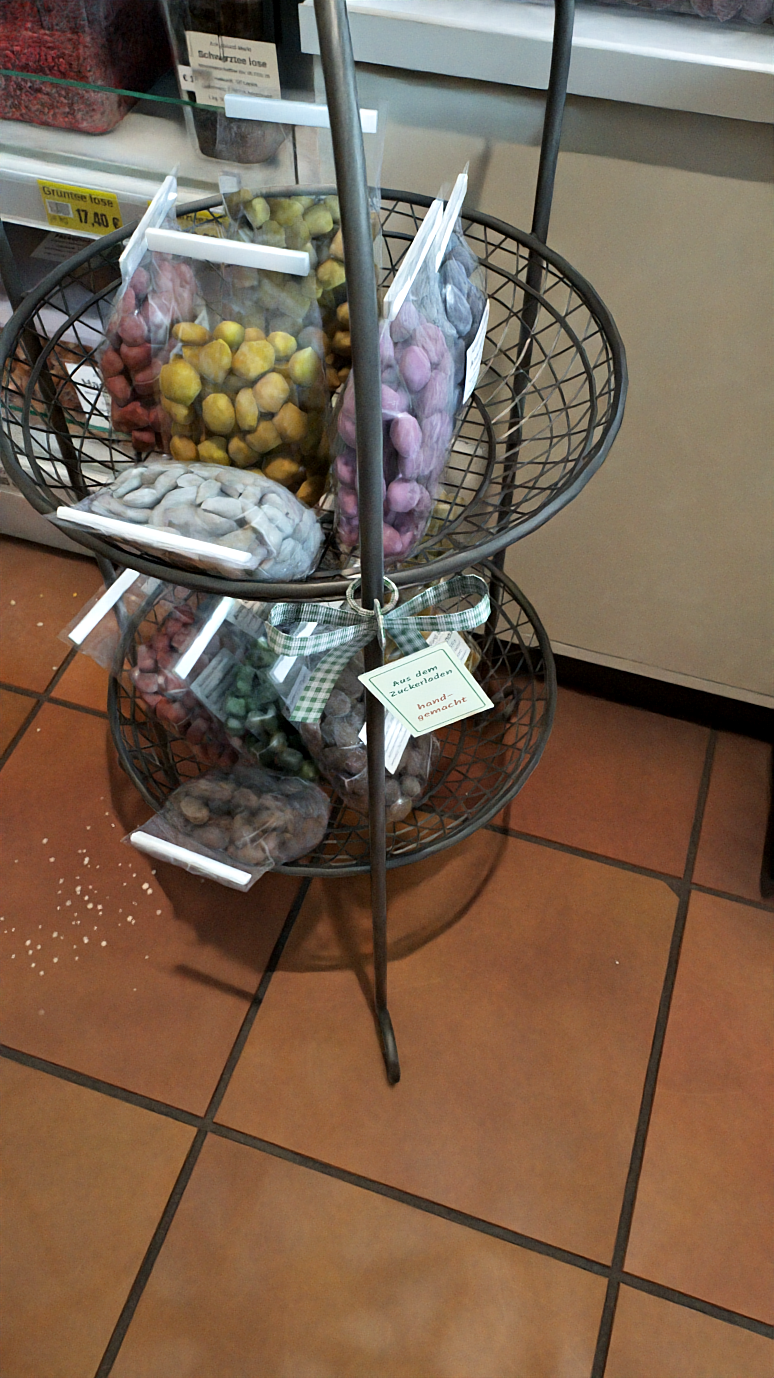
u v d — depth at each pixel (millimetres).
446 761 1036
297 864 663
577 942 927
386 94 642
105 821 998
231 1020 888
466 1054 871
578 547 891
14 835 990
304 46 624
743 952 922
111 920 940
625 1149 828
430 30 594
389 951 923
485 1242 790
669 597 903
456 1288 773
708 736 1053
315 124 494
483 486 556
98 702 1078
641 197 642
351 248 316
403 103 643
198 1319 762
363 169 308
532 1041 877
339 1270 780
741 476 780
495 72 601
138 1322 761
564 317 577
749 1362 746
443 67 608
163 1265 782
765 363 702
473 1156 825
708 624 913
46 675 1098
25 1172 819
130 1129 837
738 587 868
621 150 624
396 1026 885
